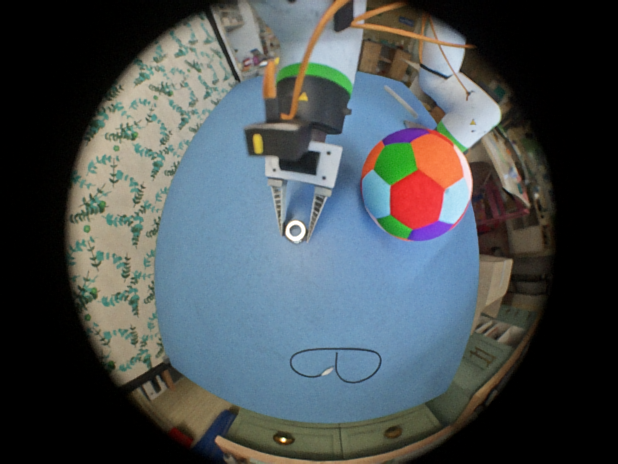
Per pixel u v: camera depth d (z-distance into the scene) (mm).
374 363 204
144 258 240
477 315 375
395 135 123
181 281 266
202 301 254
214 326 240
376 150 149
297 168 148
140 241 227
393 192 132
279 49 1096
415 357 193
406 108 346
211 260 272
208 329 238
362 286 245
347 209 275
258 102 391
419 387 159
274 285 255
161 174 285
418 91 711
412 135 103
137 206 207
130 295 158
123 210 155
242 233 279
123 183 139
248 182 304
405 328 216
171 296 259
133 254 196
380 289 240
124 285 144
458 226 248
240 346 229
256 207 289
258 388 199
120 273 137
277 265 262
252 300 251
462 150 197
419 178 103
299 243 265
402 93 385
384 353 208
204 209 300
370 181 162
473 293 203
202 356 219
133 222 197
